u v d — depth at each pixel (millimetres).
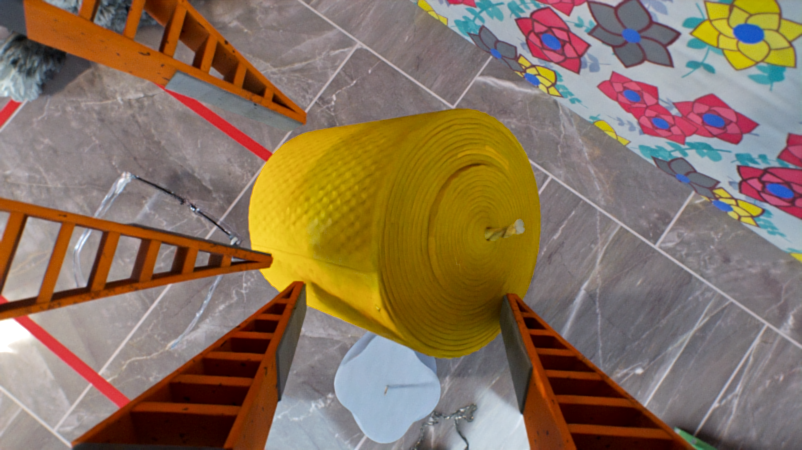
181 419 130
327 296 195
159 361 531
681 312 522
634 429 133
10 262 139
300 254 200
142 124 564
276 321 171
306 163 208
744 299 522
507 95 557
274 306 181
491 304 199
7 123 569
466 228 181
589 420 144
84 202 555
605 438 132
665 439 131
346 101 561
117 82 572
